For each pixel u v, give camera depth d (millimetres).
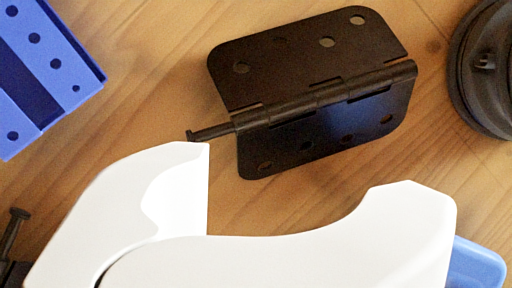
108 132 367
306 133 372
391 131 406
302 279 150
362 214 180
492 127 404
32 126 307
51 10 346
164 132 375
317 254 159
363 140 401
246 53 370
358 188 411
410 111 414
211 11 374
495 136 424
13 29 289
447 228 183
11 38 290
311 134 374
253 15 380
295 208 401
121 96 367
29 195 360
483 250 402
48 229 365
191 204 216
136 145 372
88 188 182
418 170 420
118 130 368
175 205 207
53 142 360
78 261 151
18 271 333
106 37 361
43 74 301
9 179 356
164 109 374
